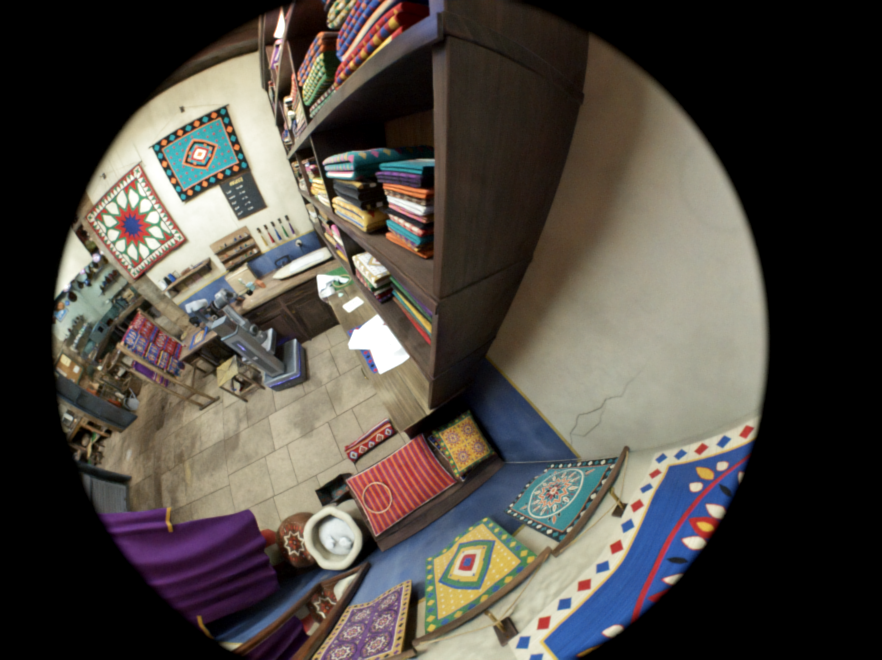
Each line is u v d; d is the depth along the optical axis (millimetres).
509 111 121
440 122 119
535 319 472
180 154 638
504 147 155
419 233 337
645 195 142
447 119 113
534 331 494
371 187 385
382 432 1558
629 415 302
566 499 333
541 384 556
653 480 164
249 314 1598
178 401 1834
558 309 394
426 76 135
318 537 879
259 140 994
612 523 195
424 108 318
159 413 1697
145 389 1955
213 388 1962
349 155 322
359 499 977
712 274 95
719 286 89
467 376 850
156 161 532
